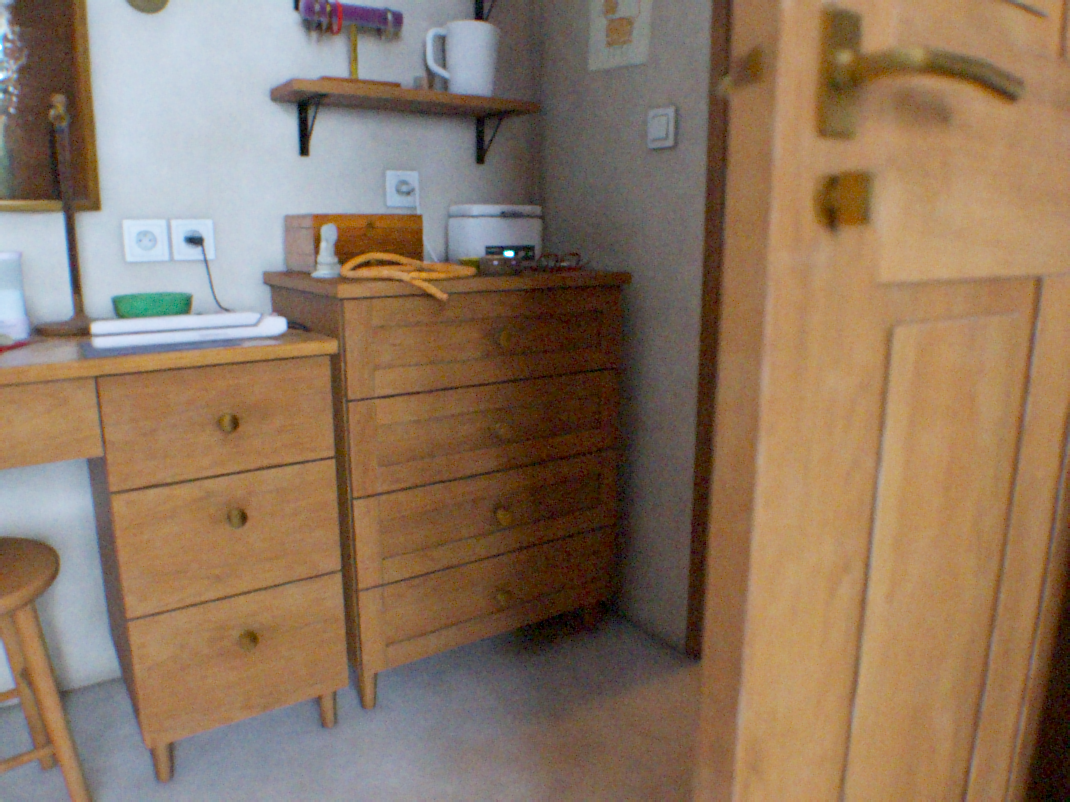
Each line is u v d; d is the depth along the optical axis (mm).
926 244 554
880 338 553
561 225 1997
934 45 521
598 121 1833
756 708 533
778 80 443
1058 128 643
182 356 1194
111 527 1244
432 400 1493
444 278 1443
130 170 1522
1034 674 827
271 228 1698
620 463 1913
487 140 1956
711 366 1632
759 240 468
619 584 1971
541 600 1731
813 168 470
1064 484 780
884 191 516
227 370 1255
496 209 1753
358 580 1469
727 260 491
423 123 1853
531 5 1959
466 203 1954
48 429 1122
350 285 1347
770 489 499
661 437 1782
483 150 1948
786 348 484
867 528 587
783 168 455
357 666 1531
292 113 1679
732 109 473
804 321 489
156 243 1564
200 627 1298
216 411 1256
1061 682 883
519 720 1549
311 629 1415
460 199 1943
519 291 1561
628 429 1874
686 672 1720
